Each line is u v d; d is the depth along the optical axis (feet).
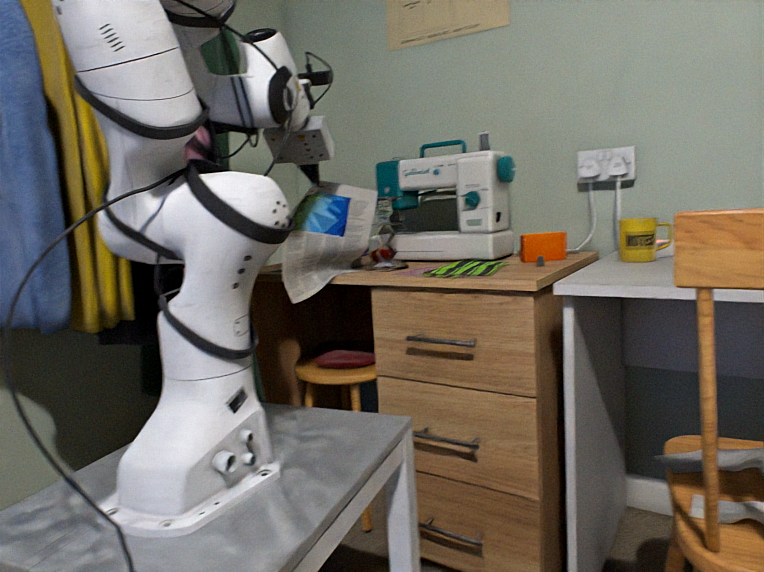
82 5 1.737
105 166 3.120
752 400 4.572
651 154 4.718
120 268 3.320
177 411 2.171
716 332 4.426
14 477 4.305
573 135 5.045
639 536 4.747
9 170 2.829
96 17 1.750
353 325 6.475
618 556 4.506
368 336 6.376
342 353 5.321
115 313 3.268
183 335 2.153
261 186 2.076
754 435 4.601
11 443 4.282
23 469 4.358
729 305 4.350
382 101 6.102
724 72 4.351
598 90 4.874
